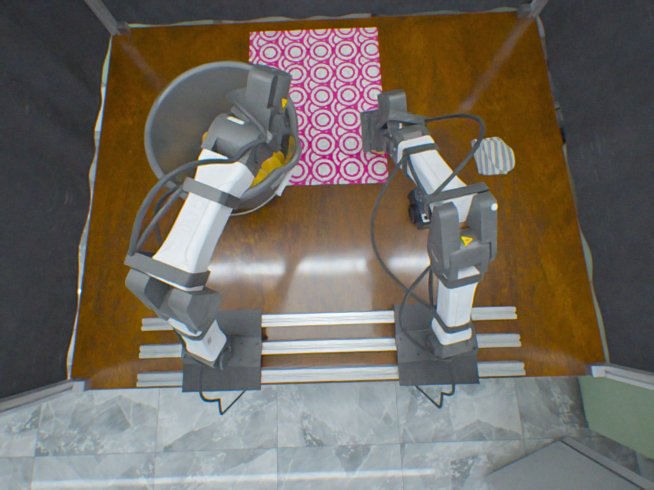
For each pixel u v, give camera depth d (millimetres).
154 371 834
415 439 1562
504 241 892
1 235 691
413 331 802
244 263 892
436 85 997
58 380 809
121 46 1047
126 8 1009
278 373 803
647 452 1198
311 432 1577
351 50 1024
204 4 1005
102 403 1621
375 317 831
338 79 1003
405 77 1004
